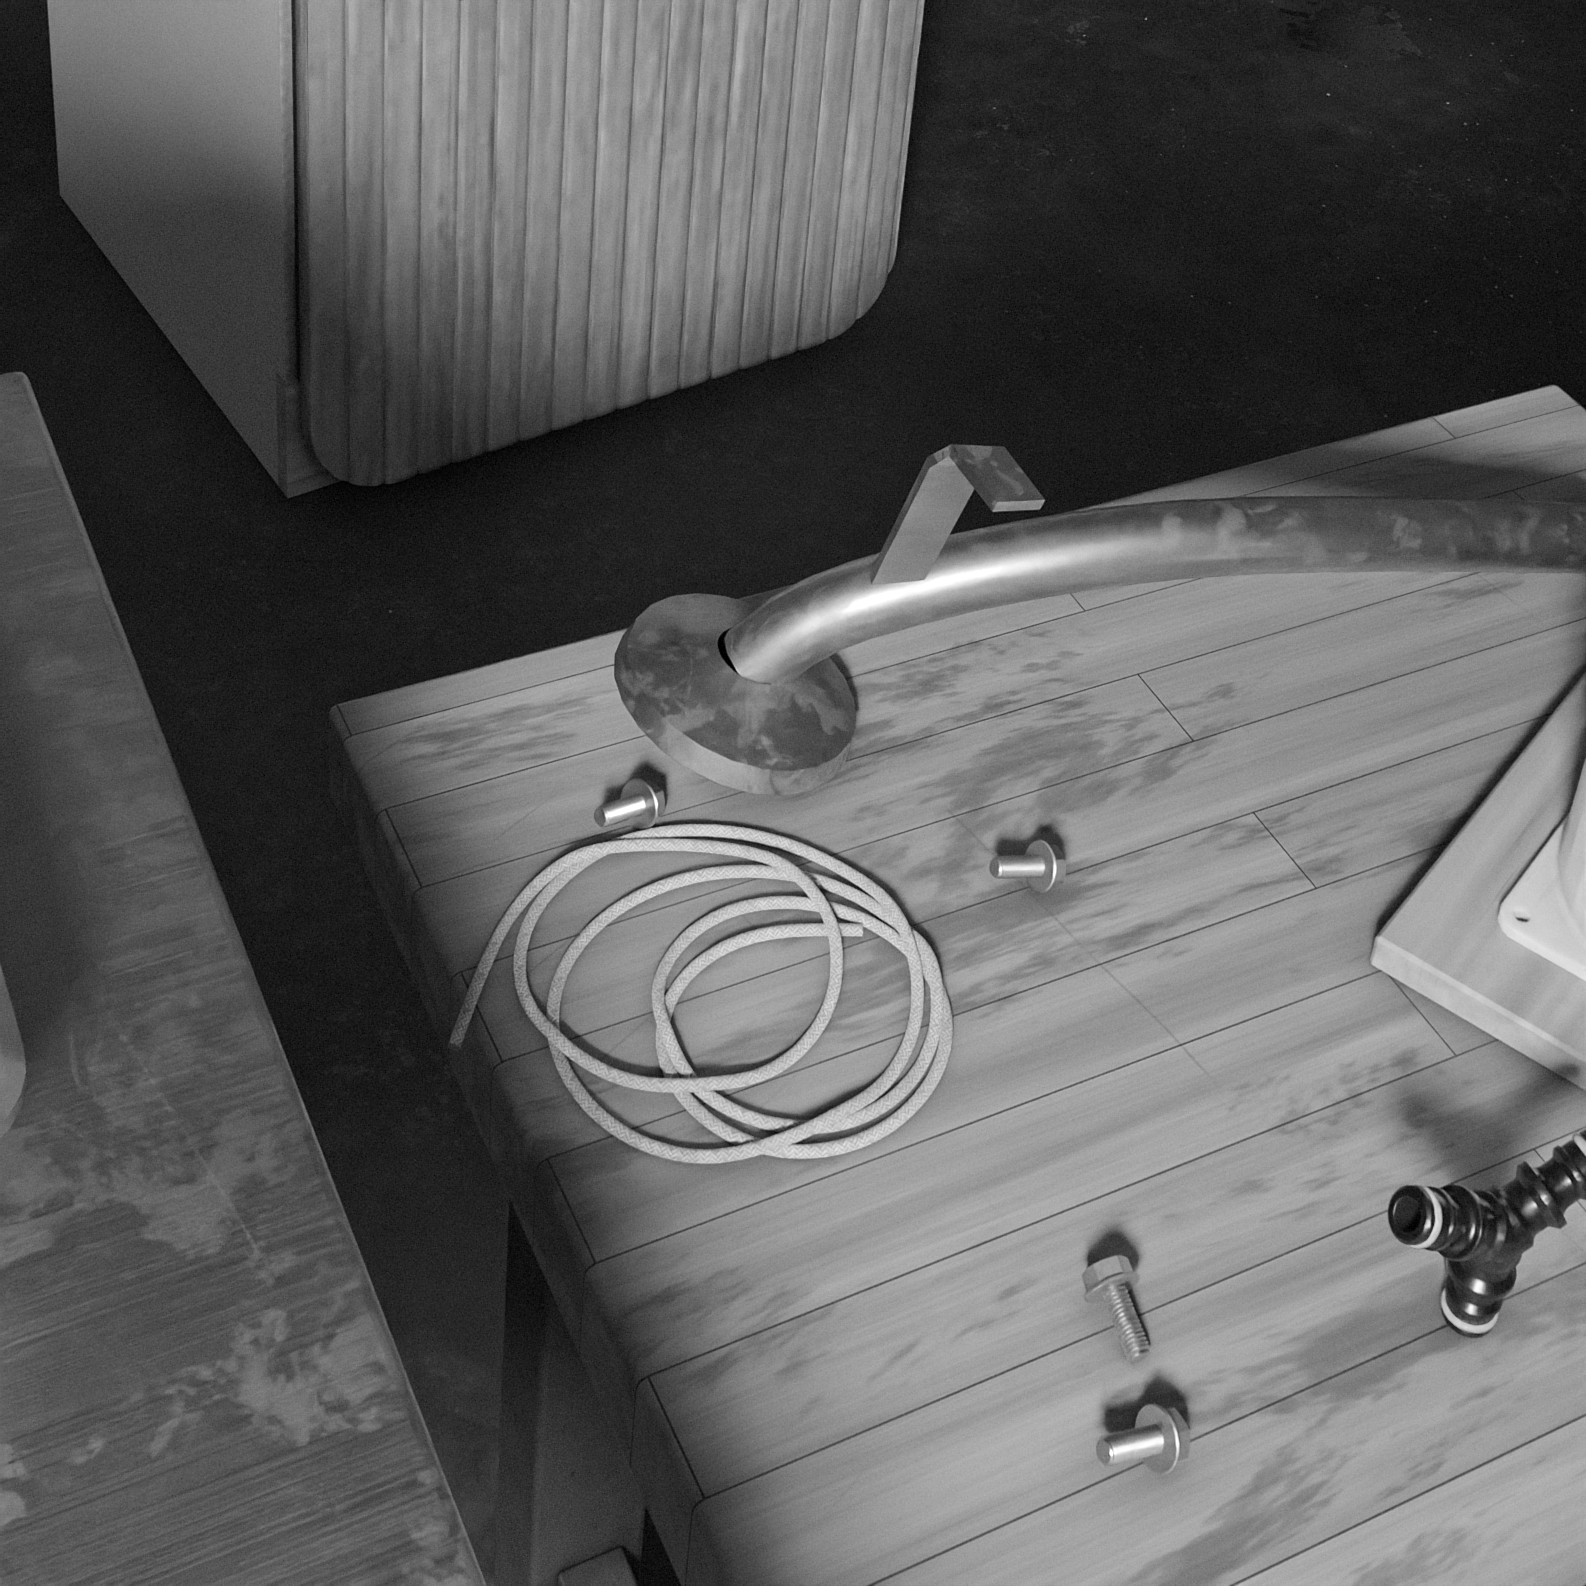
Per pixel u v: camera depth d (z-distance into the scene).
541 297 2.052
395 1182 1.525
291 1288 0.577
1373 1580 0.725
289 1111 0.618
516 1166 0.843
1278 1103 0.864
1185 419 2.248
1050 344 2.330
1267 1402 0.769
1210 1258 0.810
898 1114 0.842
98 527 2.010
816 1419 0.753
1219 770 0.998
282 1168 0.604
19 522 0.794
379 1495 0.538
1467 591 1.103
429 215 1.951
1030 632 1.058
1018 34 2.843
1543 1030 0.881
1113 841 0.961
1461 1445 0.762
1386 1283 0.807
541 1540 1.142
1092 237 2.493
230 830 1.752
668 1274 0.790
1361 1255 0.815
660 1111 0.841
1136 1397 0.767
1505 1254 0.771
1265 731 1.019
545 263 2.039
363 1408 0.554
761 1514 0.727
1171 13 2.917
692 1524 0.731
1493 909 0.927
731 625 0.990
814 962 0.900
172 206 2.141
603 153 2.023
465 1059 0.881
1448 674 1.056
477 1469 1.377
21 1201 0.591
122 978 0.648
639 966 0.892
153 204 2.182
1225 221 2.538
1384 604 1.091
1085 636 1.059
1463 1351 0.789
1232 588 1.092
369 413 2.003
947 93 2.716
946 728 1.006
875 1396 0.761
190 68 2.034
